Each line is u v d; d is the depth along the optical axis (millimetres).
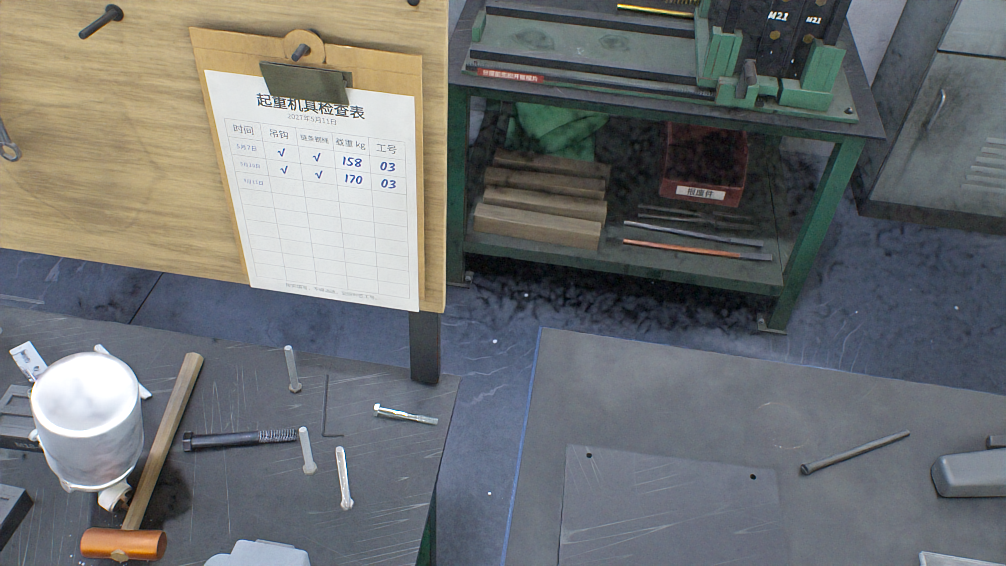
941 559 832
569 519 851
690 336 2362
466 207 2303
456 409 2135
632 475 893
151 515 987
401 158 841
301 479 1034
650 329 2374
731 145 2741
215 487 1020
